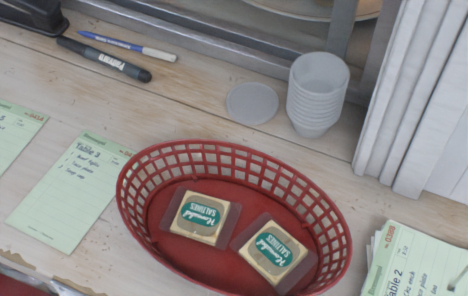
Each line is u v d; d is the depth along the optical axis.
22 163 0.624
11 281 0.793
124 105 0.671
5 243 0.569
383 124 0.534
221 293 0.480
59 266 0.553
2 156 0.628
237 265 0.545
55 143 0.640
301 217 0.568
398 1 0.535
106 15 0.744
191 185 0.599
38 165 0.623
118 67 0.691
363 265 0.548
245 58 0.688
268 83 0.688
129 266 0.551
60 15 0.735
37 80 0.696
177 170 0.615
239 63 0.700
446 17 0.414
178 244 0.559
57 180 0.609
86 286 0.540
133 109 0.667
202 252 0.554
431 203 0.587
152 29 0.724
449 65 0.438
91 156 0.626
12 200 0.597
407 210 0.582
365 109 0.661
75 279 0.545
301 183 0.603
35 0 0.710
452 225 0.572
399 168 0.570
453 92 0.456
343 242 0.562
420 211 0.582
